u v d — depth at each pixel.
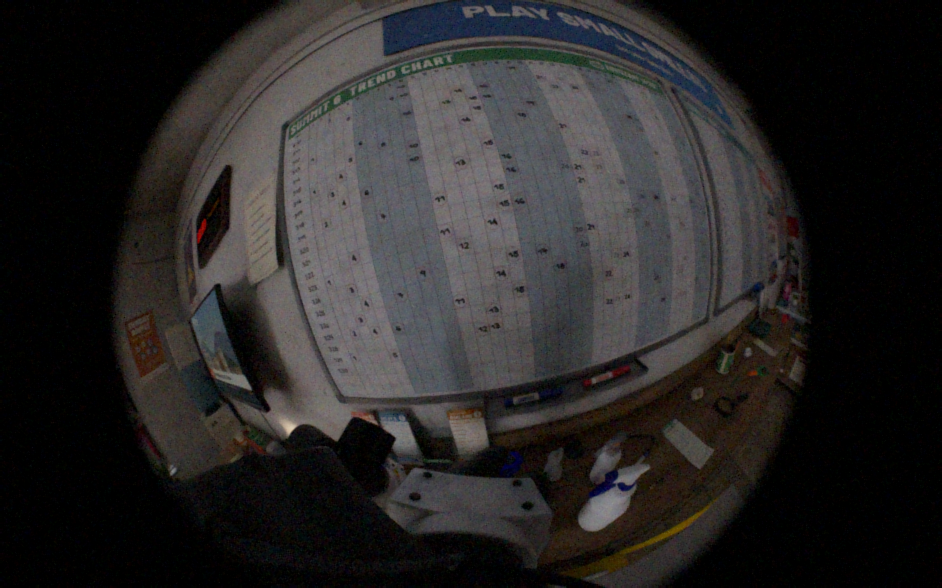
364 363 0.407
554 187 0.289
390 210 0.320
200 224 0.329
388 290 0.358
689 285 0.297
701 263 0.275
